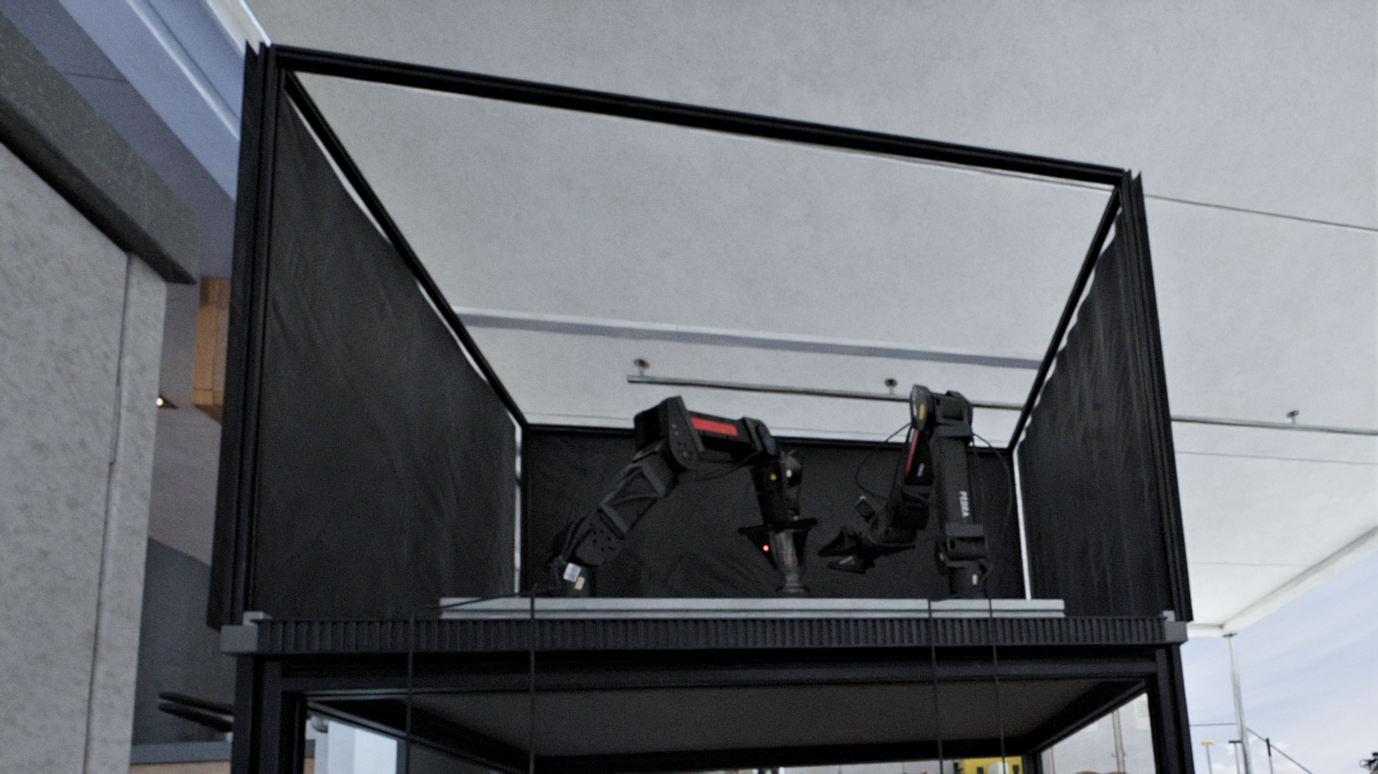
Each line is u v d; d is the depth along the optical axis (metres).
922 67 1.371
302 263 1.035
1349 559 3.903
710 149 1.492
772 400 2.292
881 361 2.156
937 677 1.030
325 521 1.061
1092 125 1.507
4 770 0.281
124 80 1.224
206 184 1.408
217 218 1.477
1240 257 1.879
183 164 1.367
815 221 1.676
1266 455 2.860
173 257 0.354
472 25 1.248
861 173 1.570
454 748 1.246
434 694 0.915
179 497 2.395
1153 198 1.692
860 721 1.511
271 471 0.957
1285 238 1.831
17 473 0.290
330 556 1.066
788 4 1.255
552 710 1.220
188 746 1.455
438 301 1.355
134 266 0.347
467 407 1.516
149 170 0.343
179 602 1.815
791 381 2.212
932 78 1.392
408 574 1.261
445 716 1.202
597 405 2.249
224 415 0.874
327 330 1.087
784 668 0.984
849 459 1.948
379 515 1.169
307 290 1.045
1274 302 2.046
